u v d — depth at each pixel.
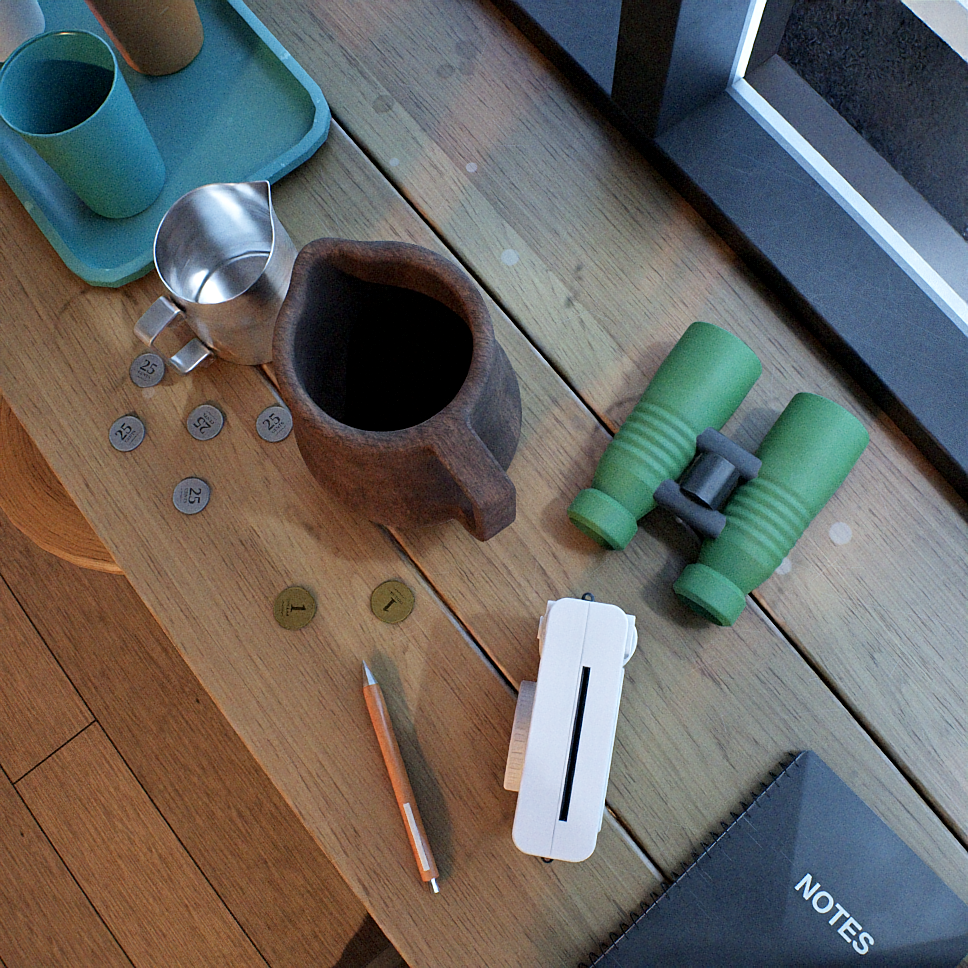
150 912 1.475
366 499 0.577
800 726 0.629
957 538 0.654
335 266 0.527
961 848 0.609
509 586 0.654
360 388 0.662
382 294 0.562
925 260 0.674
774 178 0.690
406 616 0.649
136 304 0.706
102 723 1.543
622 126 0.720
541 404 0.682
